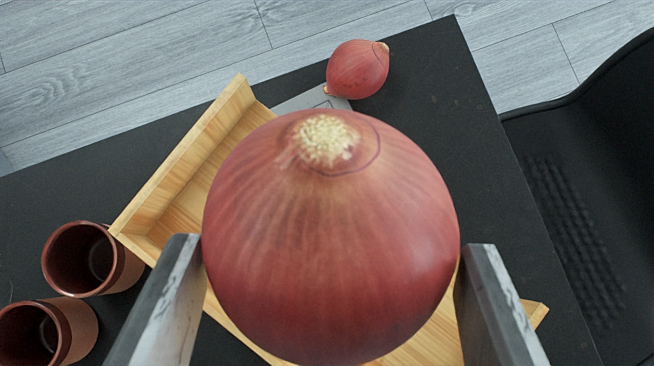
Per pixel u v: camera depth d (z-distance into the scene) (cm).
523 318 12.5
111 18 151.3
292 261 12.4
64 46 150.2
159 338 11.8
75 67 149.3
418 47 72.7
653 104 83.0
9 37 150.5
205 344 67.4
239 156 13.7
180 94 148.2
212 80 148.8
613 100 88.3
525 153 97.3
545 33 150.6
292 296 12.6
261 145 13.1
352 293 12.6
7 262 68.8
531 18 151.2
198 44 150.2
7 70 149.2
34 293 68.2
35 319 66.1
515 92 148.3
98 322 67.8
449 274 14.4
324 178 12.1
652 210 90.9
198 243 15.1
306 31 150.7
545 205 97.4
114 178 70.3
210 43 150.2
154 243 53.3
